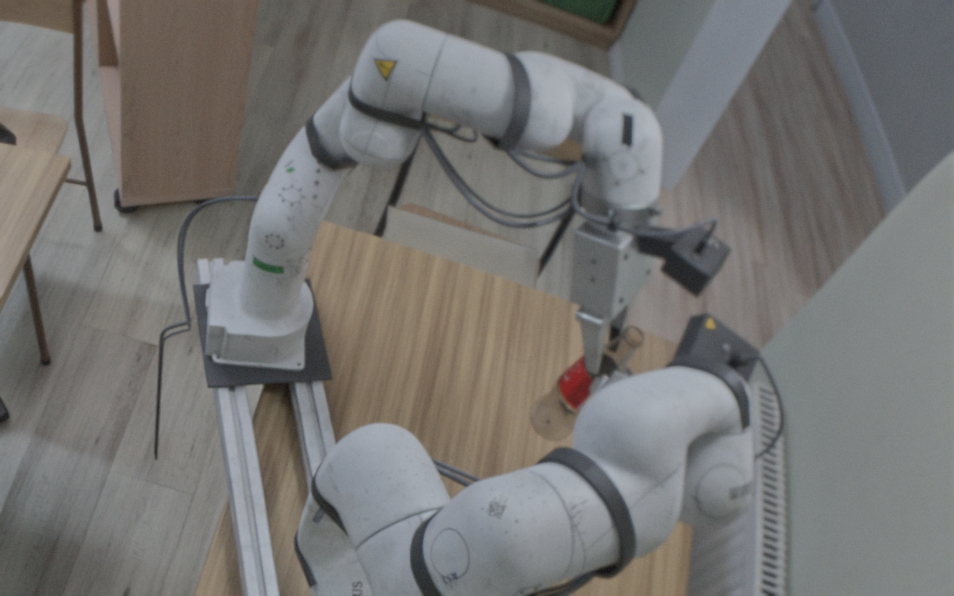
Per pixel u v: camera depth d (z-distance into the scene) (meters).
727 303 2.234
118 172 2.221
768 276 2.292
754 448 1.207
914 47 2.373
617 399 0.517
